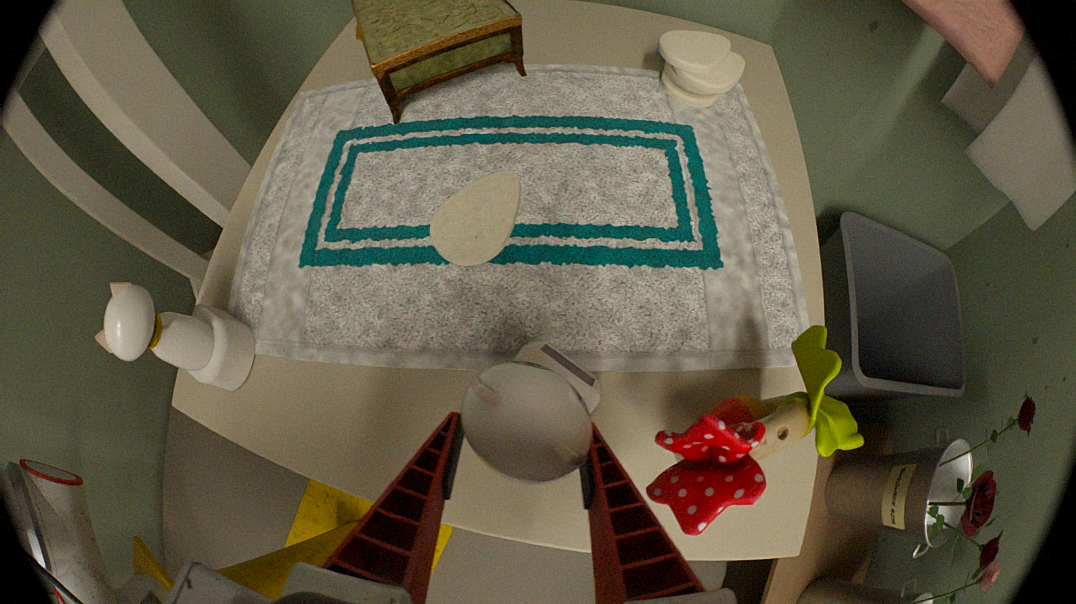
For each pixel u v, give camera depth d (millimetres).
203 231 1028
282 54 452
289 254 240
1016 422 194
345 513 839
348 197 252
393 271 233
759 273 225
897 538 465
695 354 212
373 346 219
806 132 433
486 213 233
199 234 1012
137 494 704
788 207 244
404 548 88
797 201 246
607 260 231
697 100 261
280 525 832
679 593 68
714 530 184
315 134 273
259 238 246
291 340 222
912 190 428
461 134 264
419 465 108
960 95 218
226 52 429
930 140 322
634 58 292
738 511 187
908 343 599
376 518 85
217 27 370
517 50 253
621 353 214
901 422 590
